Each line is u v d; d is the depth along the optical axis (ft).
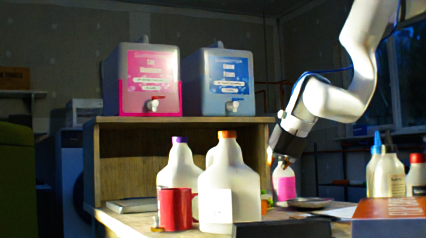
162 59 5.580
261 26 16.006
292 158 3.629
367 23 2.940
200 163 6.858
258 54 15.838
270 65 16.006
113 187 6.269
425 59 35.331
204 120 5.734
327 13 13.712
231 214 3.151
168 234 3.260
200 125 6.277
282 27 16.076
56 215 12.201
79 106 11.212
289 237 2.183
